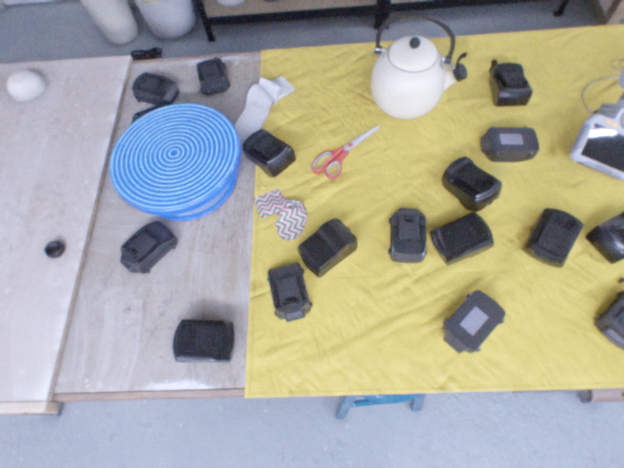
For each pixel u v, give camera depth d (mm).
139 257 900
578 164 974
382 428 1577
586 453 1497
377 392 787
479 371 791
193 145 948
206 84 1122
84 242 954
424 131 1047
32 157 1075
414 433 1562
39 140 1099
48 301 896
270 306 875
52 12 2826
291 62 1186
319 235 871
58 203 1006
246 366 824
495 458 1509
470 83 1106
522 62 1126
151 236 922
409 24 2535
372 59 1169
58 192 1020
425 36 2480
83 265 945
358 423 1590
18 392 816
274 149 975
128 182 915
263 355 831
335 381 800
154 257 918
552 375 779
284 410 1628
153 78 1137
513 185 962
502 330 821
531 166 981
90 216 984
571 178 959
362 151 1033
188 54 2552
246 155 1027
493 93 1058
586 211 921
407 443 1549
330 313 859
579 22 2444
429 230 926
